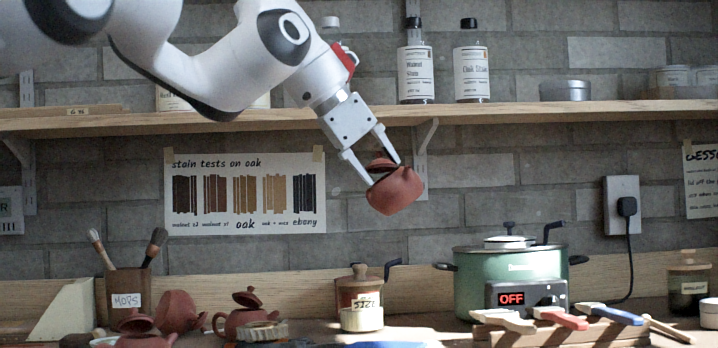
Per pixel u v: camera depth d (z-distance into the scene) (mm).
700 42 1810
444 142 1747
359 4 1737
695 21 1811
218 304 1671
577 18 1783
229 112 1250
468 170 1750
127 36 1041
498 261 1451
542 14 1775
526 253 1446
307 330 1533
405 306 1708
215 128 1608
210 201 1695
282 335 1278
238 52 1197
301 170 1714
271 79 1214
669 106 1582
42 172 1665
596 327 1201
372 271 1703
